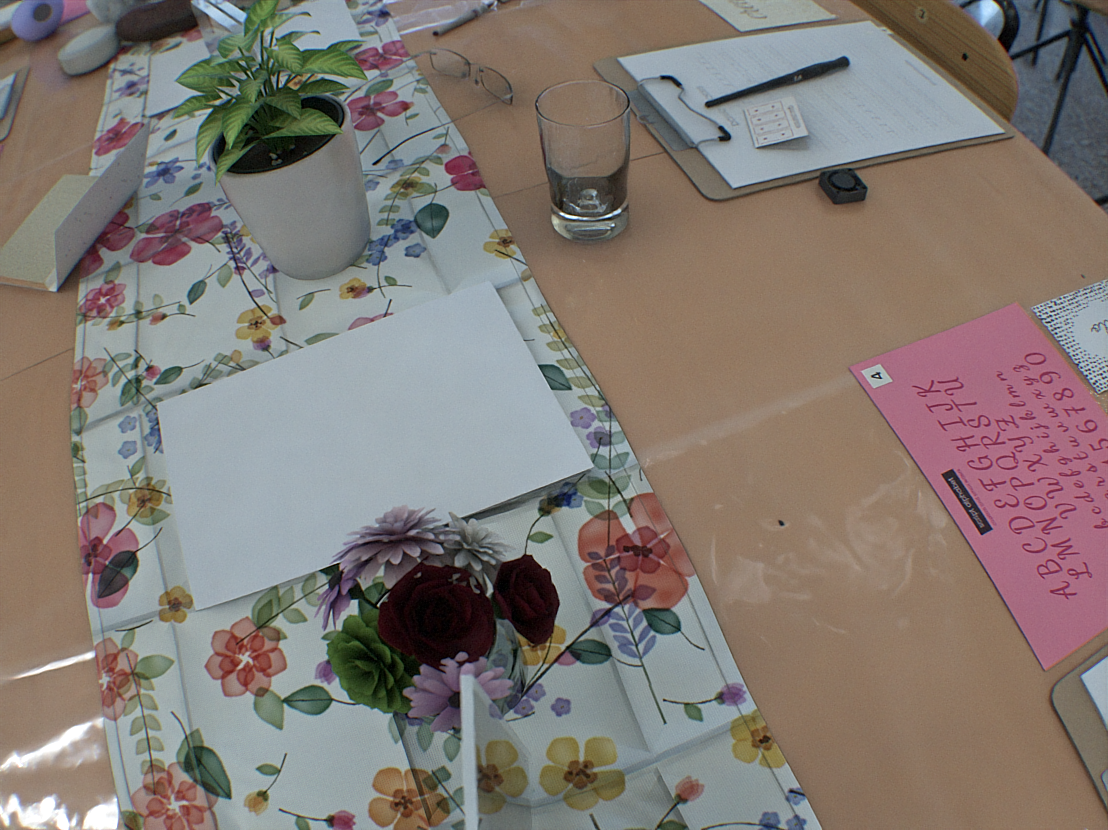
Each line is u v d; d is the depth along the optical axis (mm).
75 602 464
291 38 489
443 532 350
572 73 741
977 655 407
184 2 863
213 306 598
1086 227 592
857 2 916
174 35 905
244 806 387
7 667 437
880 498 469
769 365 530
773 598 441
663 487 486
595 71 741
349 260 597
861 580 441
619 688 418
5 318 624
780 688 411
